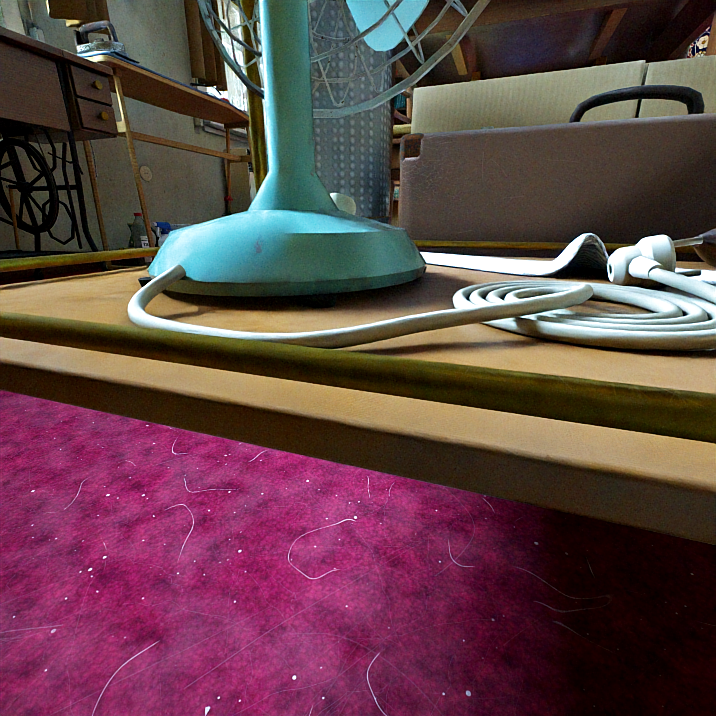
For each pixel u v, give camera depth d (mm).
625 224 436
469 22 235
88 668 227
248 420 93
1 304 199
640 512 68
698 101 415
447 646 238
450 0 249
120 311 183
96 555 303
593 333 128
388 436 81
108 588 276
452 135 467
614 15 883
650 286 235
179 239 209
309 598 269
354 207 310
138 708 208
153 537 320
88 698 213
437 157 478
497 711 207
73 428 488
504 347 131
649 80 523
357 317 171
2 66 1158
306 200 240
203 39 2298
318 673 224
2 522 337
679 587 276
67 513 347
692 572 288
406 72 1055
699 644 239
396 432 80
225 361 84
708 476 65
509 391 65
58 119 1315
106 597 270
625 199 429
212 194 2816
